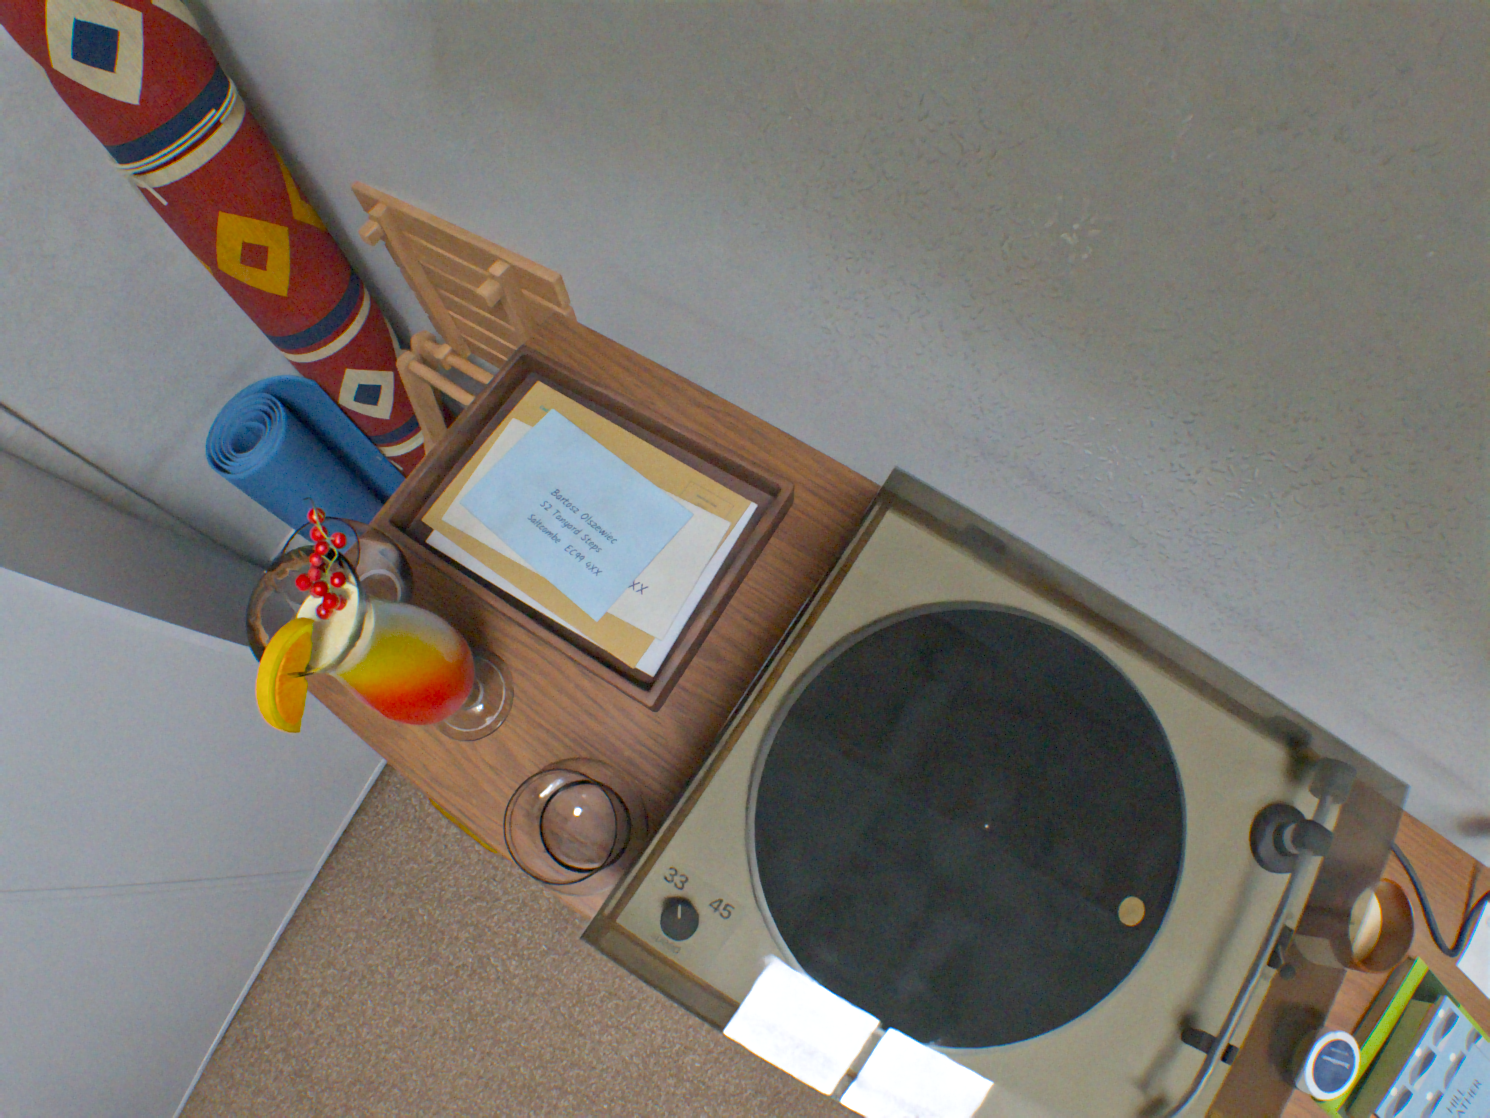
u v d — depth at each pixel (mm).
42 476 669
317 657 355
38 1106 634
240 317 883
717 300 570
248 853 890
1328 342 288
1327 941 429
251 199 644
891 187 375
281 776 892
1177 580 522
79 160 567
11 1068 580
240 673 747
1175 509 459
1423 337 252
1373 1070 421
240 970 977
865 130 350
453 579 548
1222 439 382
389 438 1092
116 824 649
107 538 681
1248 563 454
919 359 493
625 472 600
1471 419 263
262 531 1130
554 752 538
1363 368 285
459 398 916
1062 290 368
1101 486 489
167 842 734
